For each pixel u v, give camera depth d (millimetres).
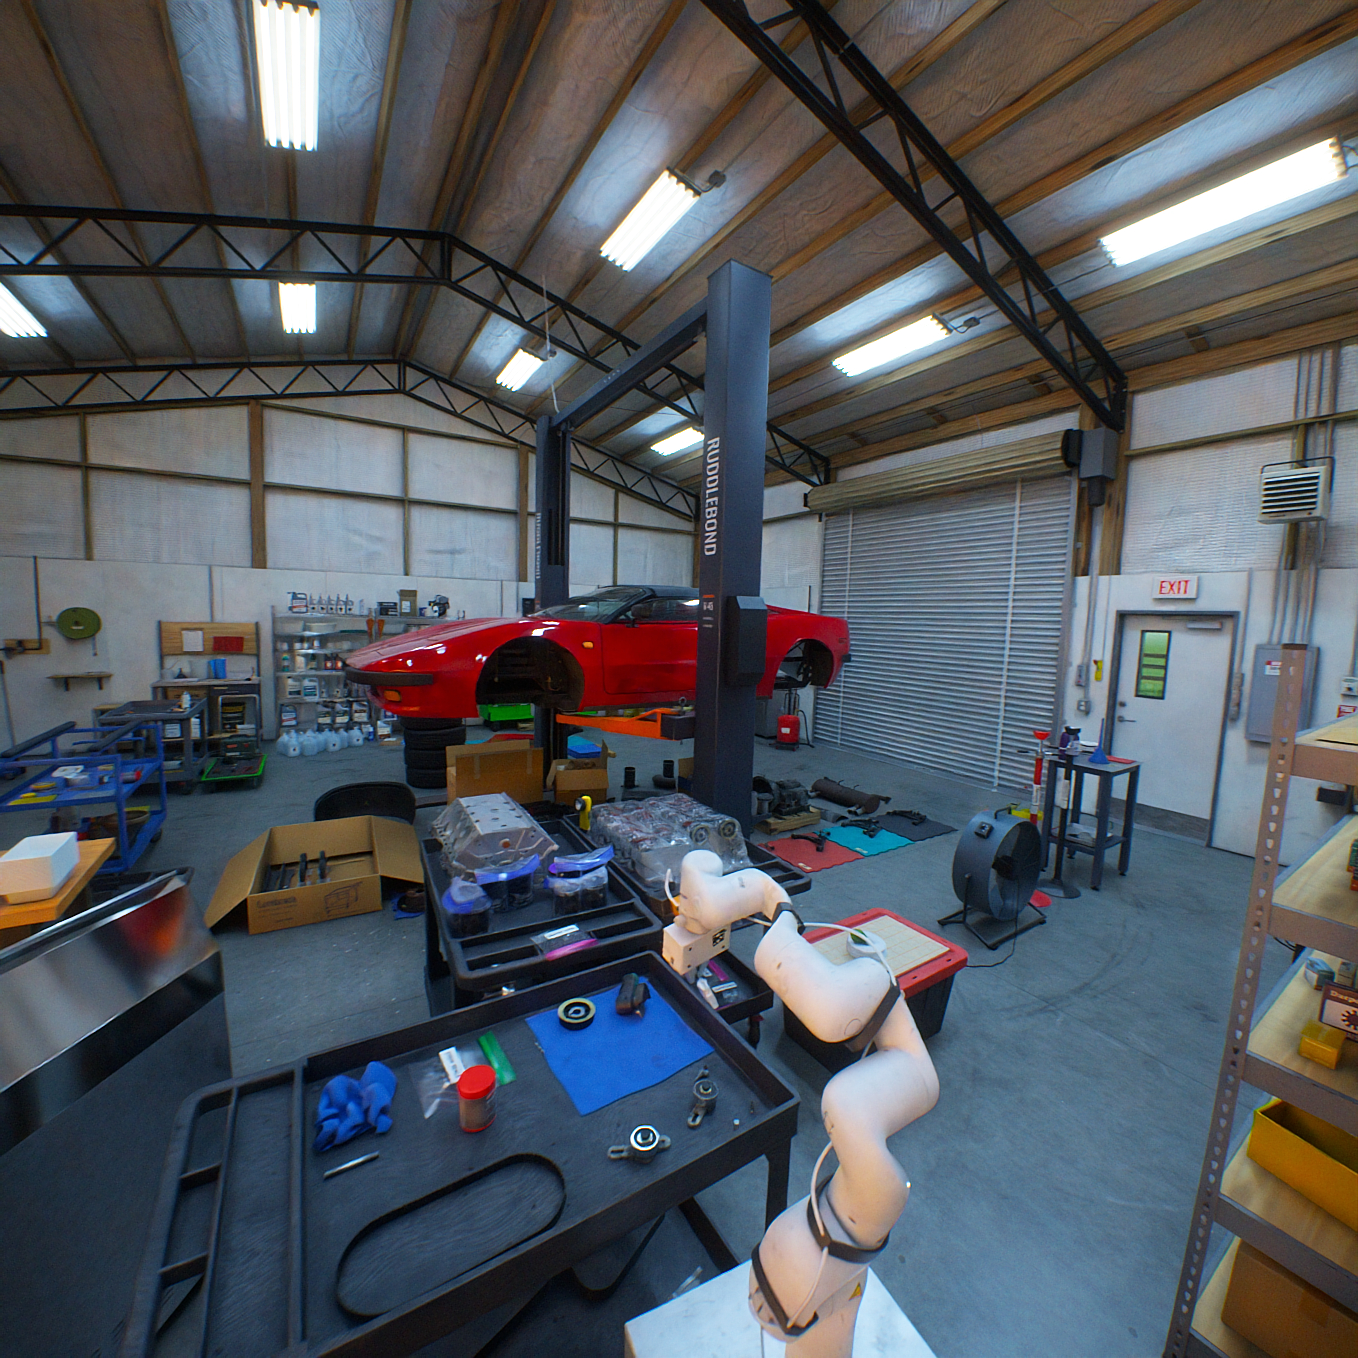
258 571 7767
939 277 4881
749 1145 1137
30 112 3410
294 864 4107
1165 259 4165
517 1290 890
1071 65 3092
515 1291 888
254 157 4245
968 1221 1740
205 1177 992
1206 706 4975
